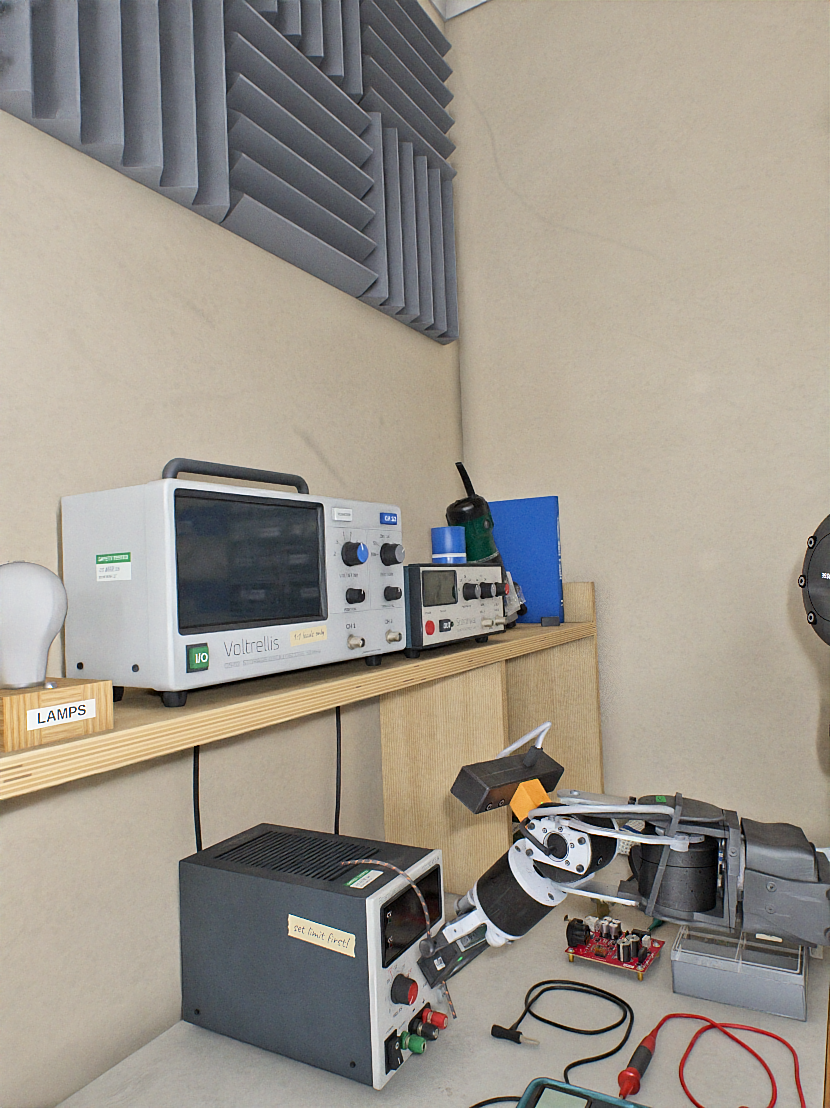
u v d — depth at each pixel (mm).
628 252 1335
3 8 671
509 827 1025
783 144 1210
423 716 1086
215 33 890
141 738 473
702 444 1270
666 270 1301
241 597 585
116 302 794
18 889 670
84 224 765
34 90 711
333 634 673
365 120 1168
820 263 1183
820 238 1183
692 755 1274
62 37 714
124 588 549
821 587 544
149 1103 652
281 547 627
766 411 1220
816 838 1180
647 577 1314
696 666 1272
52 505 718
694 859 541
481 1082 662
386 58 1244
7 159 697
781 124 1212
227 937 729
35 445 706
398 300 1230
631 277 1332
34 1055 675
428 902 729
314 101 1045
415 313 1272
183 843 834
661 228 1306
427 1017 706
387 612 748
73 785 722
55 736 436
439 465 1406
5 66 669
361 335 1199
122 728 468
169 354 854
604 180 1358
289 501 634
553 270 1405
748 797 1230
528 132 1432
